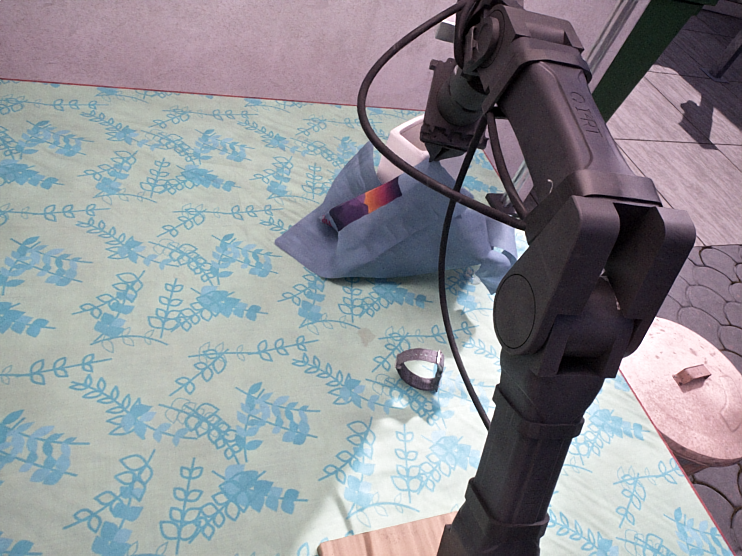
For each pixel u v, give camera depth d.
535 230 0.397
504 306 0.414
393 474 0.686
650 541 0.719
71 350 0.679
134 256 0.795
